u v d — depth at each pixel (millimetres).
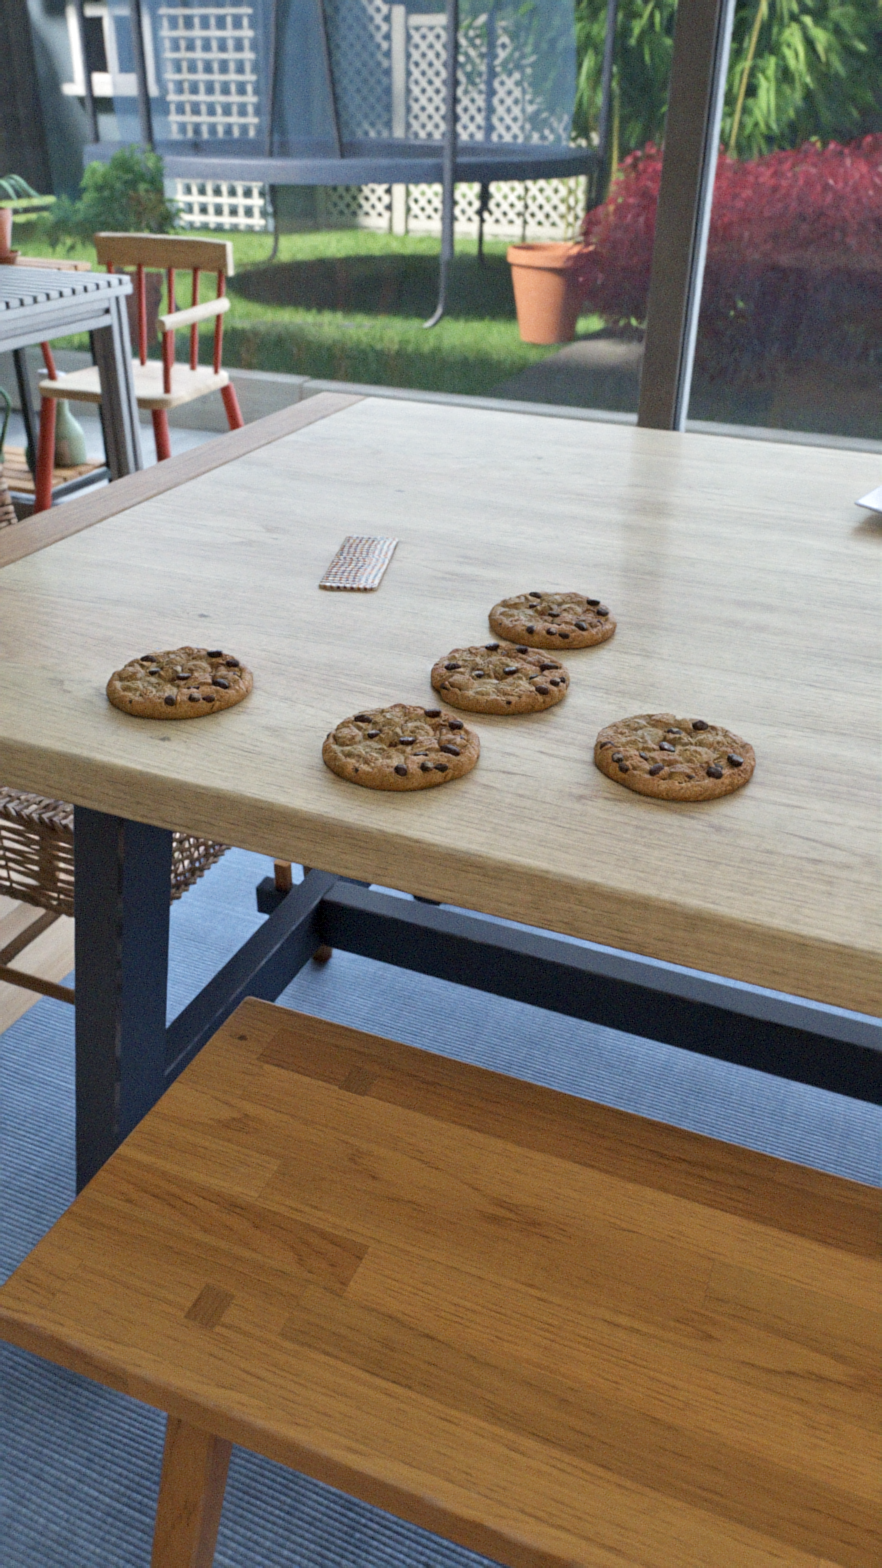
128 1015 1020
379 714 782
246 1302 739
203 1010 1214
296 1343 715
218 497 1220
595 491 1254
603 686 847
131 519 1156
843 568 1062
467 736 761
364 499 1220
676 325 2364
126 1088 1054
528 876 652
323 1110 877
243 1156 839
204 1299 740
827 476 1313
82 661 873
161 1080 1114
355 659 882
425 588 1007
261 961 1283
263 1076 906
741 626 945
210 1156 838
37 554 1068
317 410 1547
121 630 923
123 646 897
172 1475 803
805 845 673
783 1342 719
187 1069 912
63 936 1782
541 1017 1633
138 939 999
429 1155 842
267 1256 768
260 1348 712
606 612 932
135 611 956
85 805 769
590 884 639
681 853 664
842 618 962
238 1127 862
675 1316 734
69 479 2811
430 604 977
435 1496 639
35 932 1456
